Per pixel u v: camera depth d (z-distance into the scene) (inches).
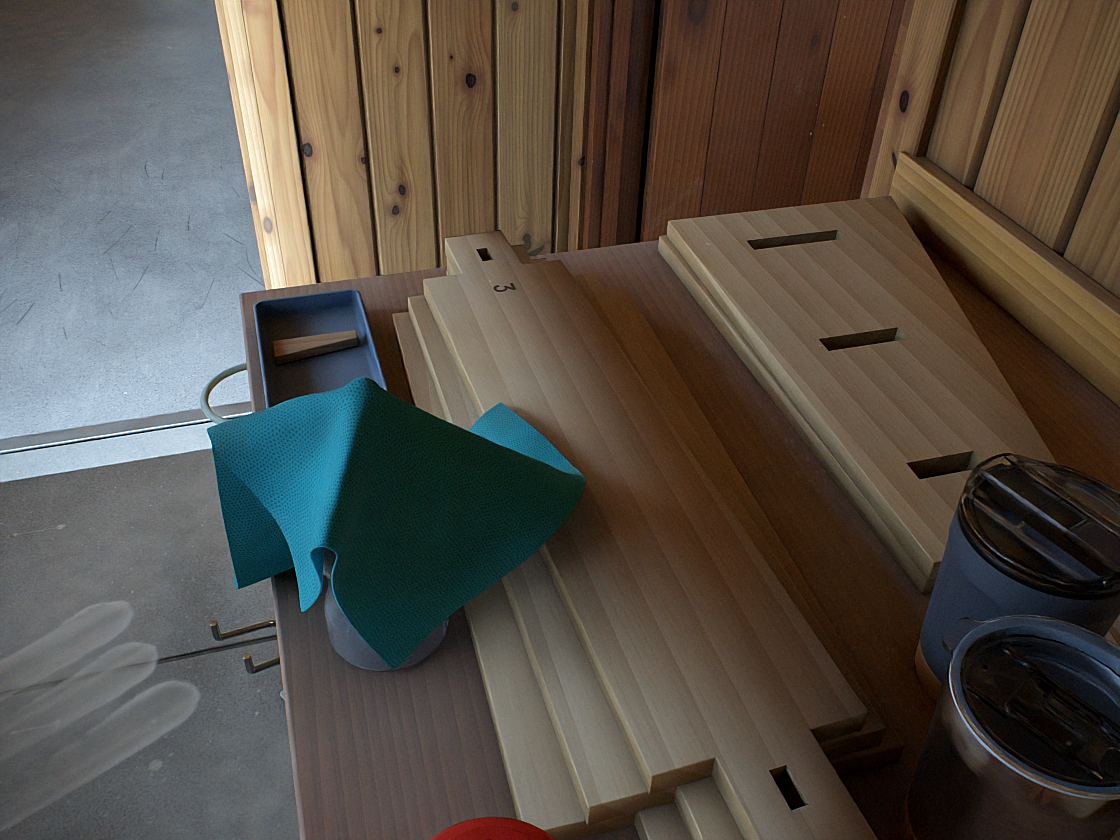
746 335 29.98
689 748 17.86
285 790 55.95
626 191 75.38
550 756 18.99
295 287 32.89
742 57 68.94
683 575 21.07
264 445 18.46
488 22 68.27
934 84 34.85
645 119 76.09
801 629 20.03
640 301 32.79
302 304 31.17
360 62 67.56
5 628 64.19
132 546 70.03
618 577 20.98
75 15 158.17
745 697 18.73
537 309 28.95
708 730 18.15
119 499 73.64
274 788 56.02
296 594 22.70
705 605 20.45
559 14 69.60
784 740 18.04
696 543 21.81
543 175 76.45
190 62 143.46
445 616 19.99
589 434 24.61
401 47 67.58
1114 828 15.33
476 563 19.73
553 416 25.12
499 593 22.11
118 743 57.96
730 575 21.11
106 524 71.62
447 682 20.95
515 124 73.29
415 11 66.43
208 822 54.36
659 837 17.79
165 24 155.98
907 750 19.98
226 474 19.89
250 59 64.85
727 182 74.72
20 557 68.95
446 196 75.17
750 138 72.90
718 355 30.51
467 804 18.83
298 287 32.89
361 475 17.26
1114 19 27.81
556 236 80.11
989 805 15.55
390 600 19.07
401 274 33.71
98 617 64.97
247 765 57.09
